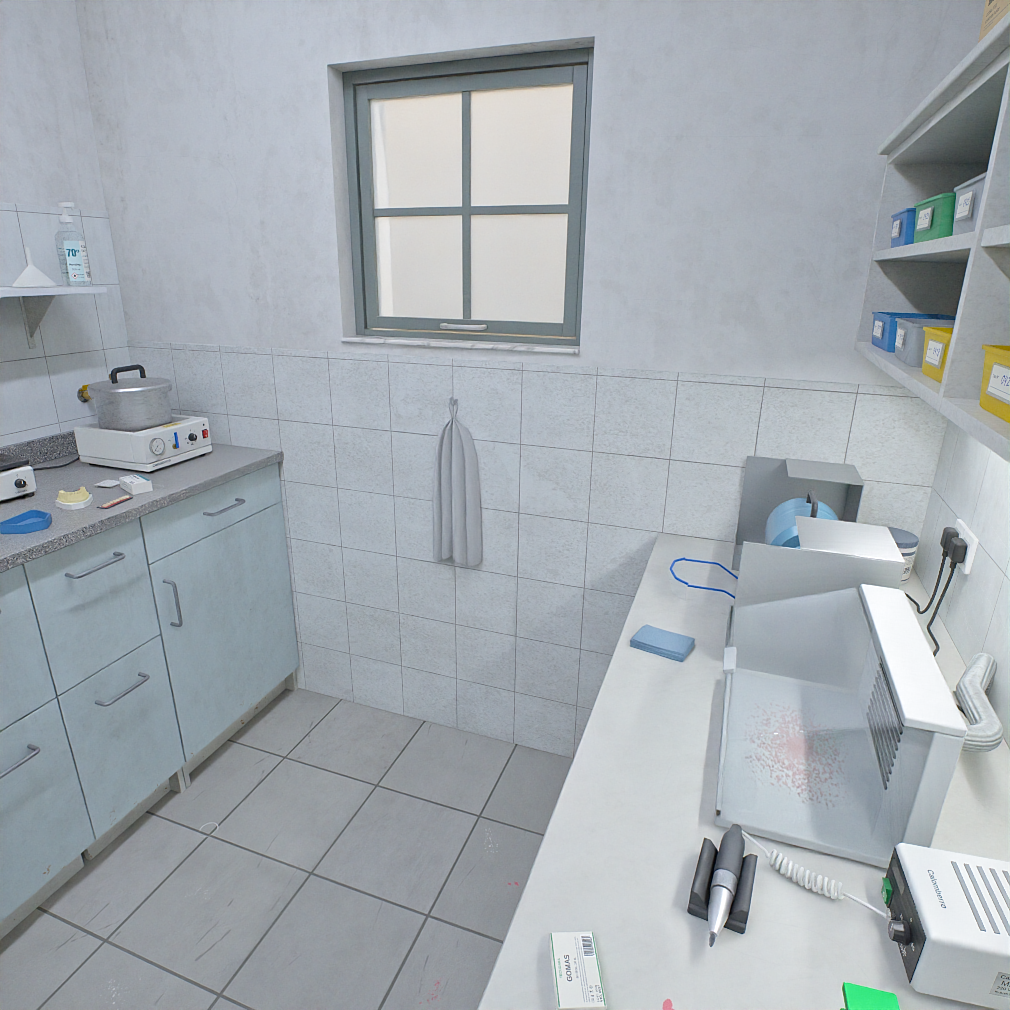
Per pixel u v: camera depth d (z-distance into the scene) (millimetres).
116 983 1377
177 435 1877
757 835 797
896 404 1454
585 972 620
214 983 1385
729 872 703
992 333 716
